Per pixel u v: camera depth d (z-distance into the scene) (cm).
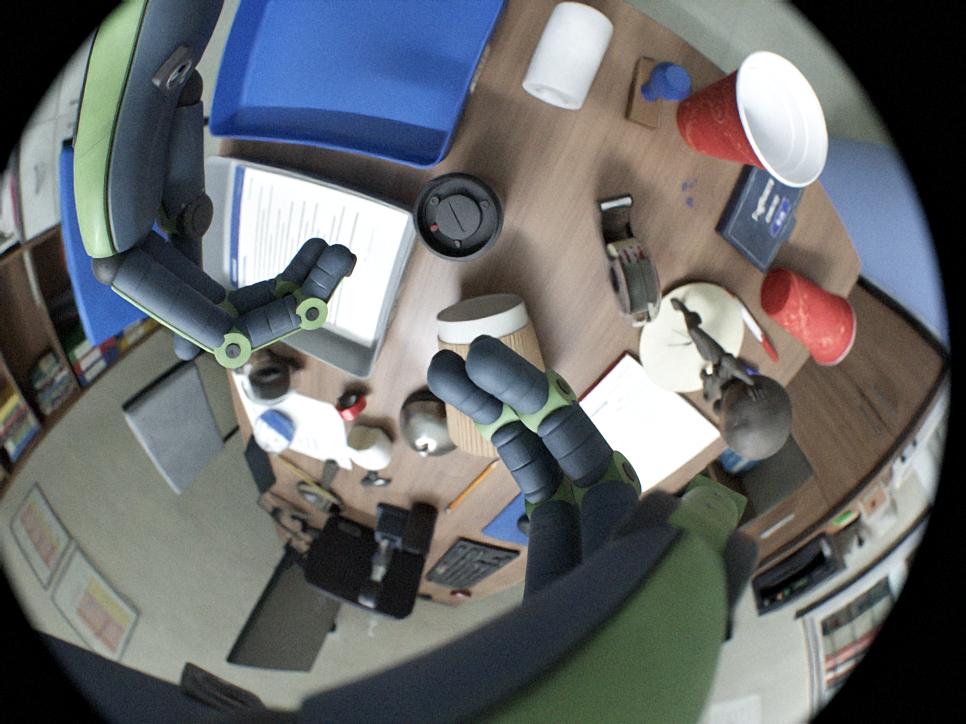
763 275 19.4
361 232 25.3
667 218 19.9
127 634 36.4
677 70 9.2
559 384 8.6
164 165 5.9
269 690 53.3
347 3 12.3
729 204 16.9
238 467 111.4
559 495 8.8
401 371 34.4
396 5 12.7
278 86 17.4
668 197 18.9
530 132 18.7
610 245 19.5
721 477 111.9
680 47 10.6
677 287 23.0
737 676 53.6
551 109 17.2
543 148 19.2
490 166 20.9
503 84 16.7
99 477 68.2
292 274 11.9
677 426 30.9
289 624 50.2
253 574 83.3
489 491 45.2
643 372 27.9
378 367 34.7
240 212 25.2
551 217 22.4
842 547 41.7
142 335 125.5
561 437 8.1
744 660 57.0
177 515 82.4
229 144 21.1
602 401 30.9
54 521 38.9
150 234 7.1
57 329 66.8
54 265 54.0
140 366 115.8
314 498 58.2
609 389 29.8
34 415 47.2
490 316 21.1
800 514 56.2
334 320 31.3
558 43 11.4
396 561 58.6
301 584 55.8
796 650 34.6
